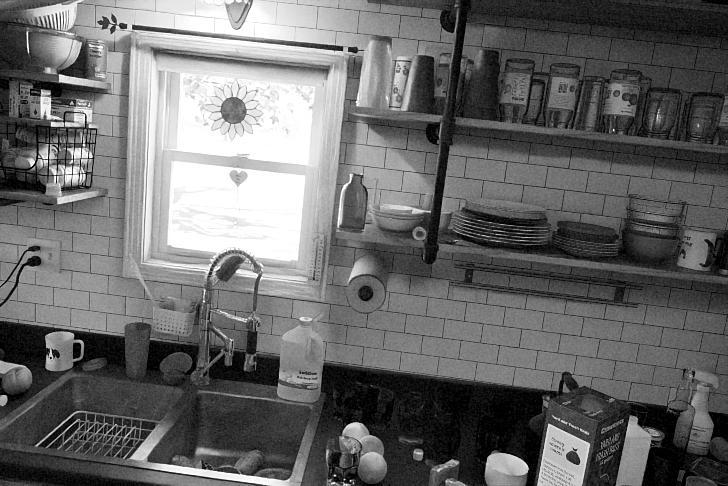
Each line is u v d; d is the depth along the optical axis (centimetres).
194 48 183.5
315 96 194.9
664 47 175.4
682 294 187.7
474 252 159.5
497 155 184.0
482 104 153.2
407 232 172.1
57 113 175.8
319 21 180.6
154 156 196.3
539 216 163.9
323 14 180.2
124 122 190.0
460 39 147.0
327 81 183.5
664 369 192.3
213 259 202.6
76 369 195.3
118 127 190.4
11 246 199.9
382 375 196.6
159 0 182.7
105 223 196.3
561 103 152.8
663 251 159.6
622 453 154.2
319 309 196.5
